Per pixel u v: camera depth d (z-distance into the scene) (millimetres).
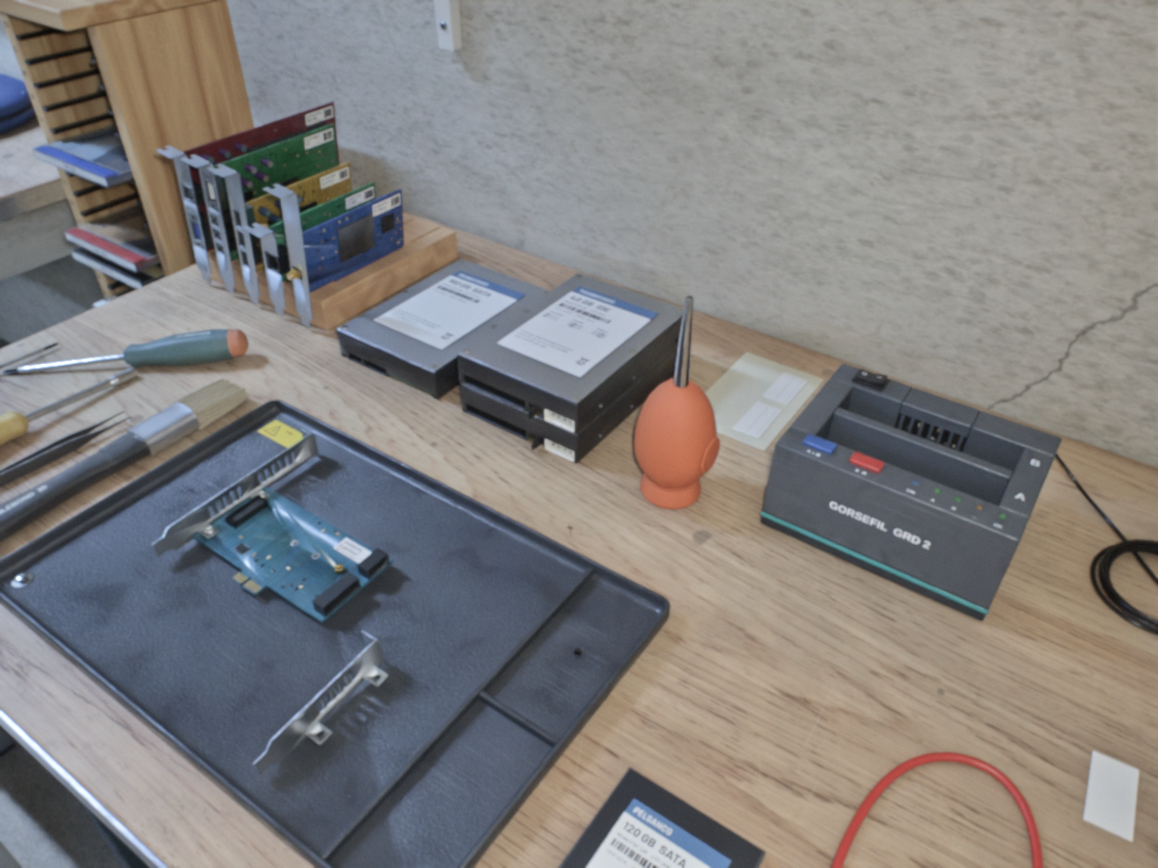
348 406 631
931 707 440
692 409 508
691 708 437
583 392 563
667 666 457
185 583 492
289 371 665
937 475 506
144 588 489
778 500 521
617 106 704
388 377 661
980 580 467
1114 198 536
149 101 776
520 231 835
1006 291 602
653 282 774
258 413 609
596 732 425
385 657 455
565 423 575
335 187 762
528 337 613
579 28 687
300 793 395
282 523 522
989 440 514
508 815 381
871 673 455
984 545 455
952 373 655
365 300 736
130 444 571
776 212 671
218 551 504
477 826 384
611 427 609
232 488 527
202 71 807
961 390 658
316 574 491
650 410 517
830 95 602
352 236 712
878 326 671
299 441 560
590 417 576
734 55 627
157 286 766
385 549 516
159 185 812
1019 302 600
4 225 970
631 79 684
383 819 386
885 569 501
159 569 500
